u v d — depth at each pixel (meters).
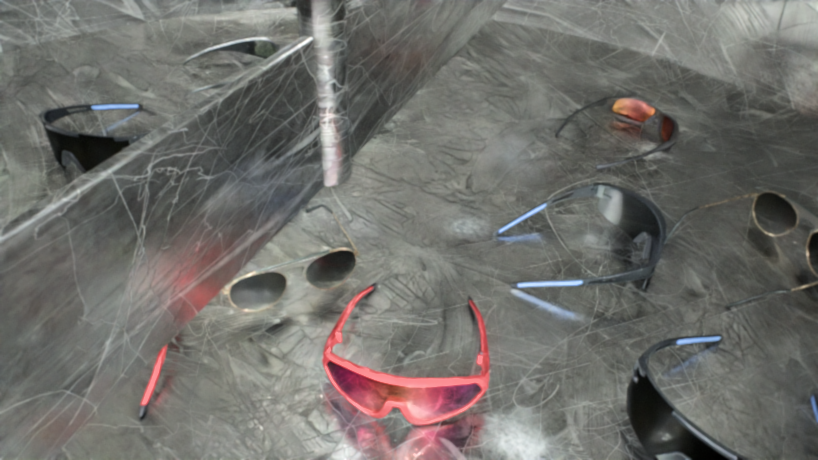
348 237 0.611
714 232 0.694
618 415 0.503
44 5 0.944
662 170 0.789
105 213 0.262
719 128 0.878
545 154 0.809
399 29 0.489
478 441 0.479
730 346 0.565
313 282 0.580
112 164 0.260
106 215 0.263
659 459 0.465
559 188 0.749
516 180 0.759
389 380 0.451
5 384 0.243
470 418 0.495
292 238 0.658
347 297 0.594
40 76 0.922
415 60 0.542
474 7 0.654
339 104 0.411
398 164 0.777
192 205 0.315
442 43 0.595
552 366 0.538
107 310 0.282
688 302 0.606
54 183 0.718
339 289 0.602
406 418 0.474
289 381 0.516
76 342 0.271
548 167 0.785
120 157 0.264
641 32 1.010
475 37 1.106
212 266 0.349
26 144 0.779
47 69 0.940
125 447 0.465
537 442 0.481
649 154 0.774
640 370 0.477
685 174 0.783
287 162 0.390
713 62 0.956
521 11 1.093
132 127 0.821
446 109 0.894
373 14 0.438
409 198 0.722
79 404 0.285
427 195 0.728
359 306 0.585
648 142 0.842
